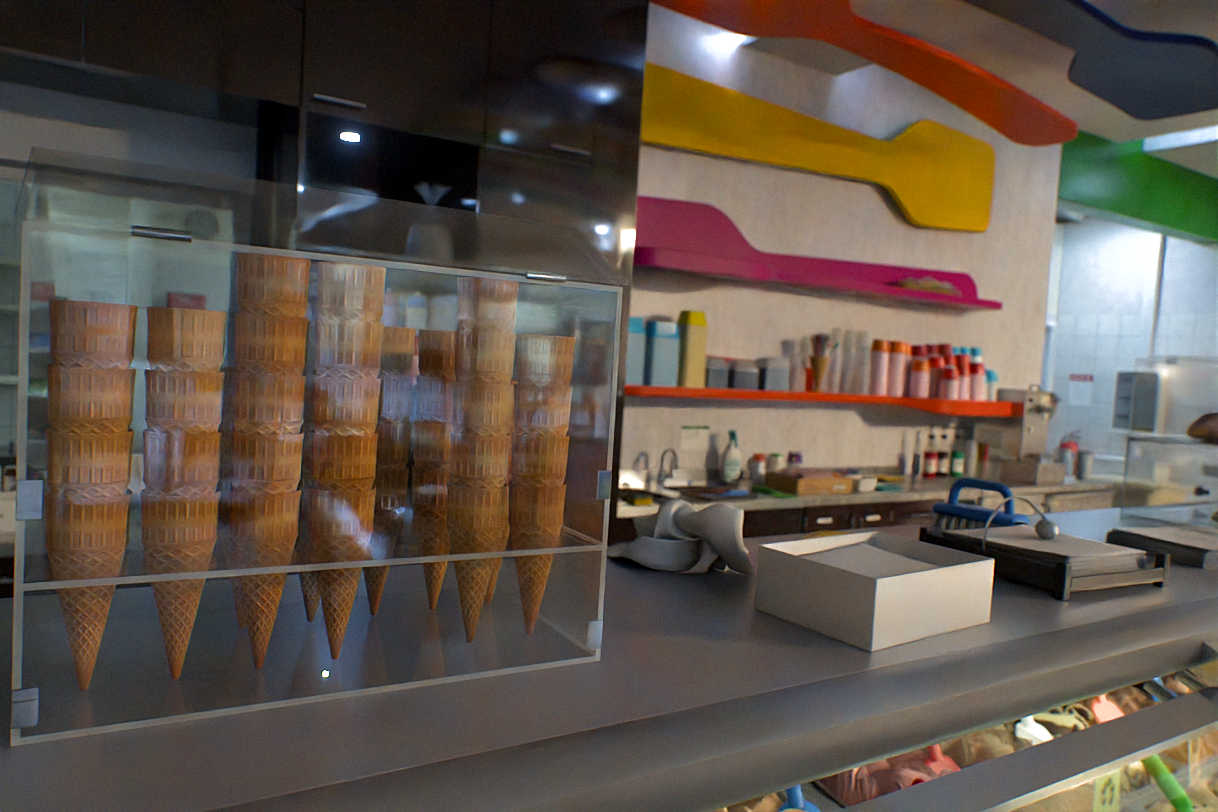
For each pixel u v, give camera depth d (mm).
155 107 2686
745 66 4139
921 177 4751
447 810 447
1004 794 642
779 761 569
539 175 2936
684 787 526
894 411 4925
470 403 626
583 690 588
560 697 574
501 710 547
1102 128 5627
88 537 506
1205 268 7041
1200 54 3642
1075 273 7960
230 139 2840
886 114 4691
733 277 3765
